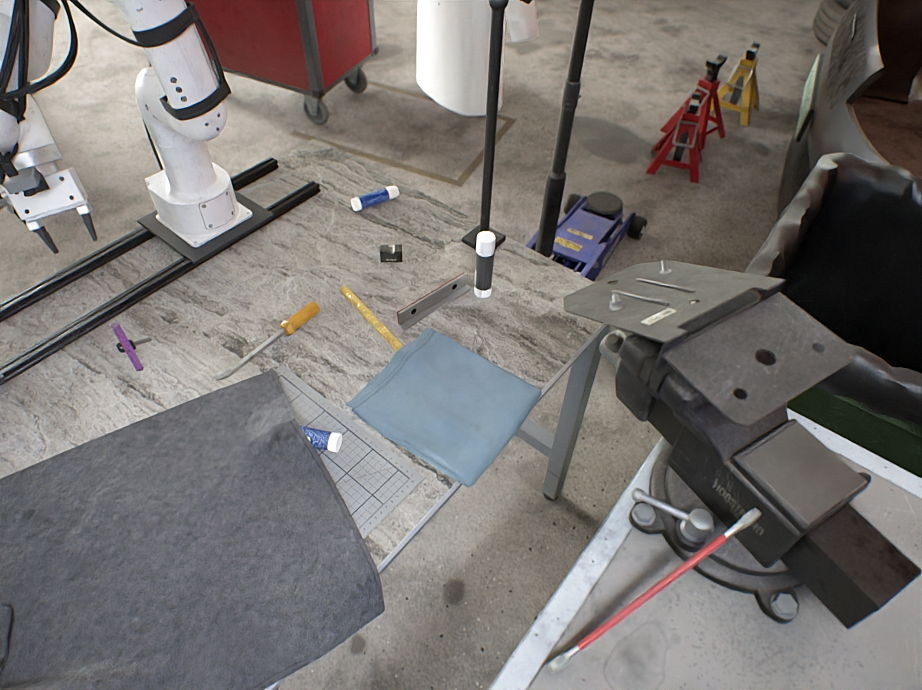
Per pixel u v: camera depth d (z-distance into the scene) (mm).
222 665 709
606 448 1726
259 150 2647
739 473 563
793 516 526
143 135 2707
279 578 774
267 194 1290
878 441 868
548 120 2840
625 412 1805
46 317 1058
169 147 1041
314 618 745
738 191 2511
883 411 804
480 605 1448
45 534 806
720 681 543
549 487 1577
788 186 2390
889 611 584
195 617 742
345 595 763
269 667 710
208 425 916
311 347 1025
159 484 854
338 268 1148
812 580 554
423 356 996
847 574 516
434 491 860
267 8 2409
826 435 709
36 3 788
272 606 752
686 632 569
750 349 544
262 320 1062
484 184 1100
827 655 558
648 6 3688
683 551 607
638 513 622
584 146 2706
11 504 834
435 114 2858
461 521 1581
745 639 566
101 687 679
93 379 975
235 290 1107
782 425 584
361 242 1197
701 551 542
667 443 698
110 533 808
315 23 2415
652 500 601
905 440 841
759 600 581
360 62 2773
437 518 1585
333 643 741
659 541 624
